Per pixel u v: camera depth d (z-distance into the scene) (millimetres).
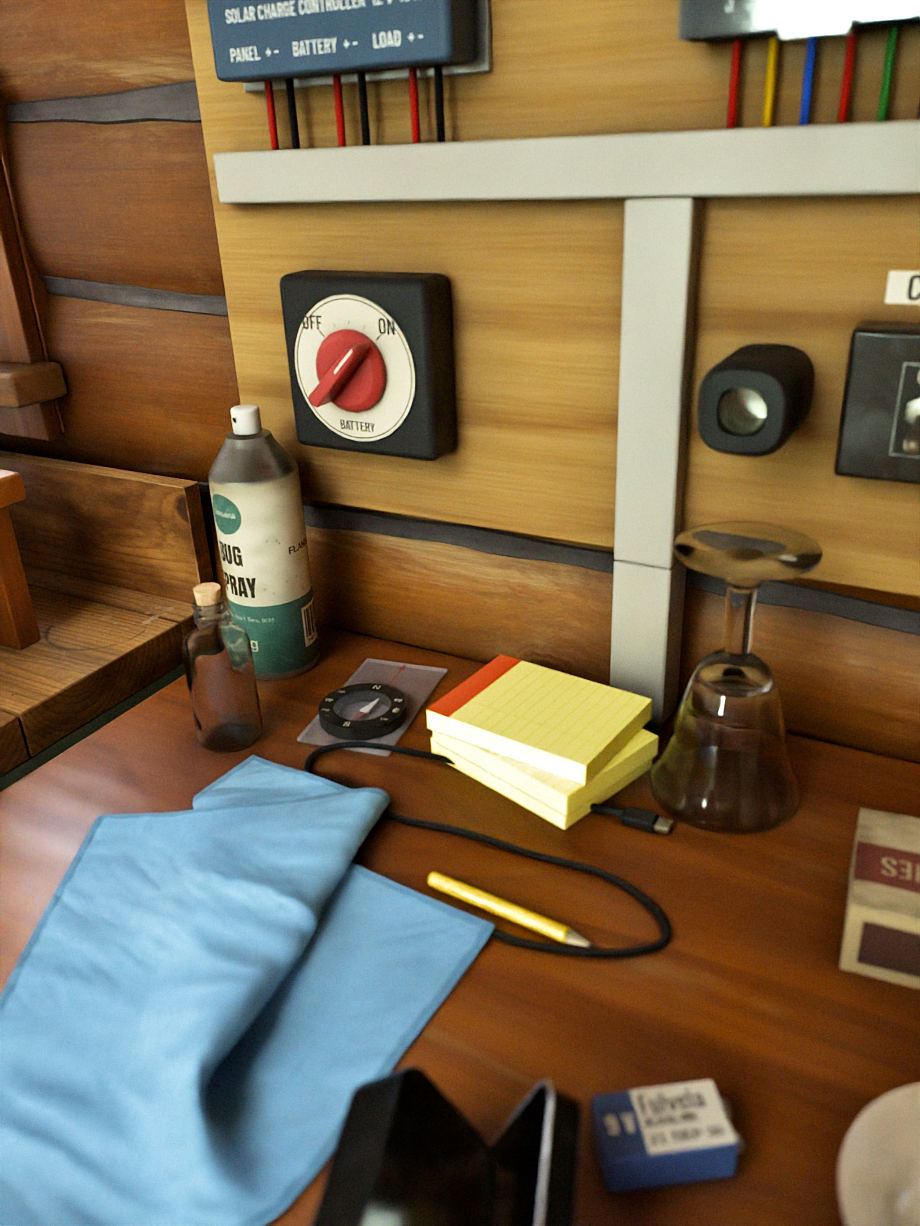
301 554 640
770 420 448
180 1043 378
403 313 543
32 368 749
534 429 566
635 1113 340
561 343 536
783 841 492
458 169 509
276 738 598
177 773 569
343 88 540
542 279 527
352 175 540
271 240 603
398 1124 331
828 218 448
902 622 540
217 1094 373
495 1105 365
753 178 442
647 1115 339
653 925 444
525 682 571
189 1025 386
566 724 529
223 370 695
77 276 737
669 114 463
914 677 541
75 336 757
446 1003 409
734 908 451
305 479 667
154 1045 390
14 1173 348
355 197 545
